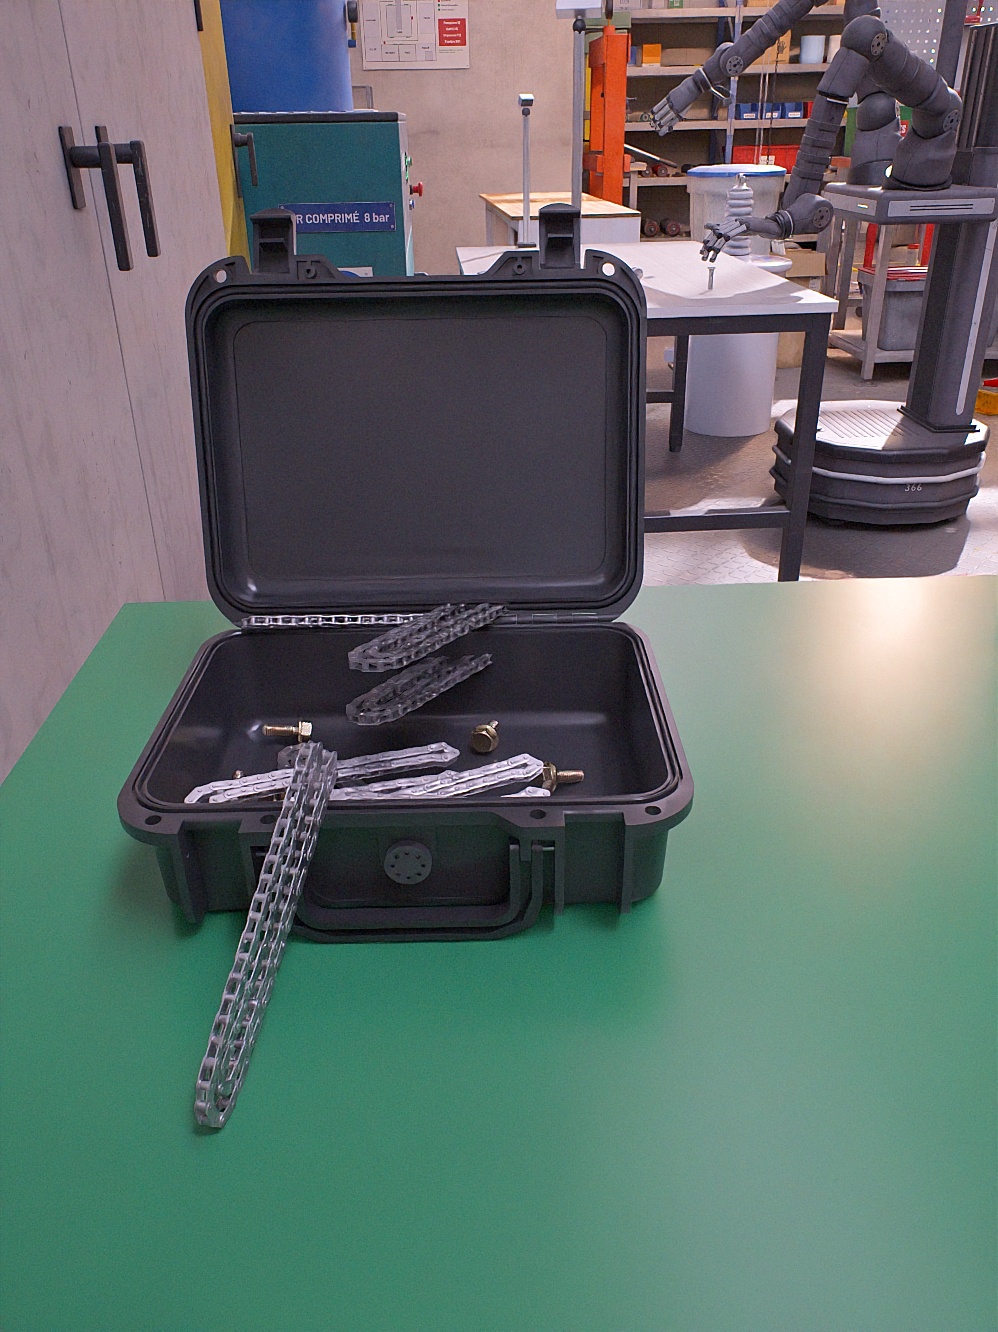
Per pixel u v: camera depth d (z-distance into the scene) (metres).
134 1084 0.432
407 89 6.031
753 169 4.467
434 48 5.945
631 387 0.633
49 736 0.681
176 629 0.823
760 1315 0.345
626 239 4.049
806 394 2.461
